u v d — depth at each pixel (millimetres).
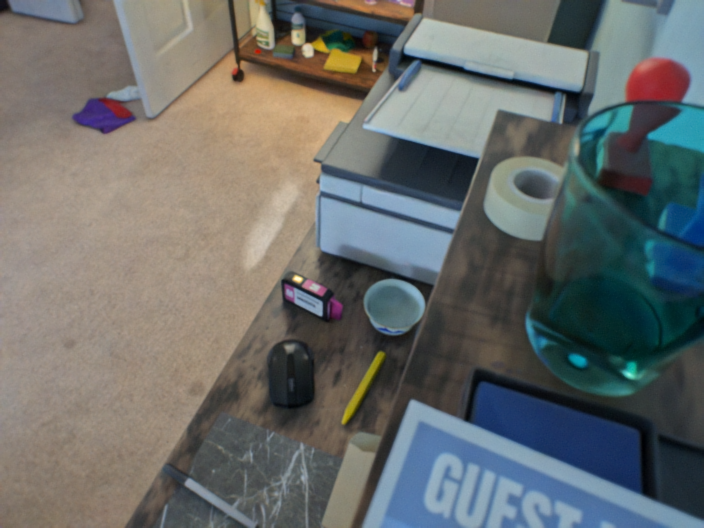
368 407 718
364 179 744
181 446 670
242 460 659
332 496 634
